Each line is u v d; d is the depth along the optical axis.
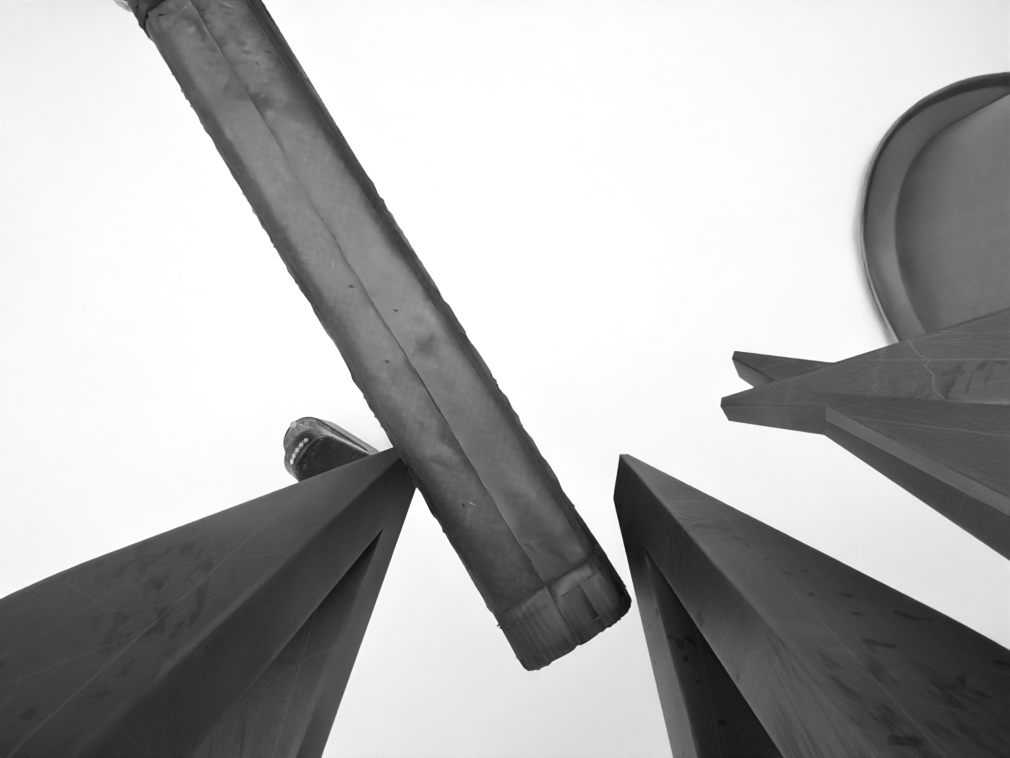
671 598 0.084
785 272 0.391
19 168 0.395
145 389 0.374
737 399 0.098
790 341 0.384
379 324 0.089
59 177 0.394
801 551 0.068
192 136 0.400
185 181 0.395
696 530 0.073
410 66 0.410
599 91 0.409
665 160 0.402
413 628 0.354
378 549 0.091
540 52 0.413
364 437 0.371
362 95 0.406
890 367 0.083
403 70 0.409
